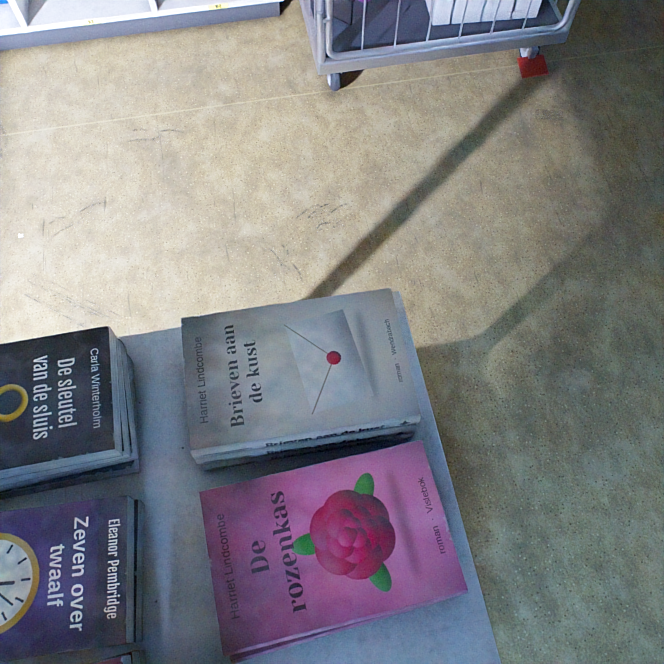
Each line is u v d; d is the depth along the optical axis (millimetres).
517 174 1767
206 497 628
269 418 633
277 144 1811
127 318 1565
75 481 680
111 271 1624
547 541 1338
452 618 636
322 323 680
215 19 2013
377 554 606
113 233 1675
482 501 1374
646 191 1743
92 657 620
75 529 622
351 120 1852
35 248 1654
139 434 718
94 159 1784
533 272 1628
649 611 1280
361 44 1691
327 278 1618
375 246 1661
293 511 623
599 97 1896
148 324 1558
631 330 1556
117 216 1699
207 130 1833
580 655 1245
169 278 1616
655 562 1321
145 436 717
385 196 1732
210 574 653
